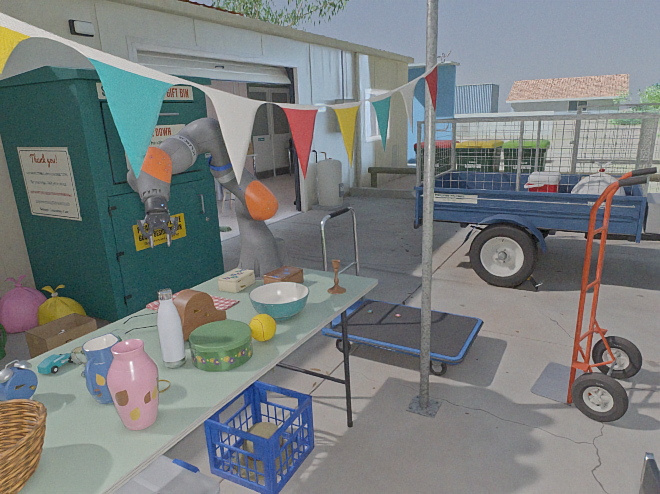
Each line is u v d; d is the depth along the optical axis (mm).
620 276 4206
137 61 4564
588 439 2170
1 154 3616
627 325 3271
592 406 2289
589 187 3863
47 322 3311
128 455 1104
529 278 3955
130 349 1204
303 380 2740
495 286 4078
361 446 2179
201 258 4115
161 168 1631
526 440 2178
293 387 2673
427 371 2370
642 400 2440
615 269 4389
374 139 9529
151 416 1199
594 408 2282
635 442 2139
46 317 3310
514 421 2313
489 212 4109
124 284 3453
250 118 966
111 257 3334
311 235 6042
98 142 3156
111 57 693
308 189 7549
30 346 3068
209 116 9662
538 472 1985
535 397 2498
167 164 1660
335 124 8086
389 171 8640
